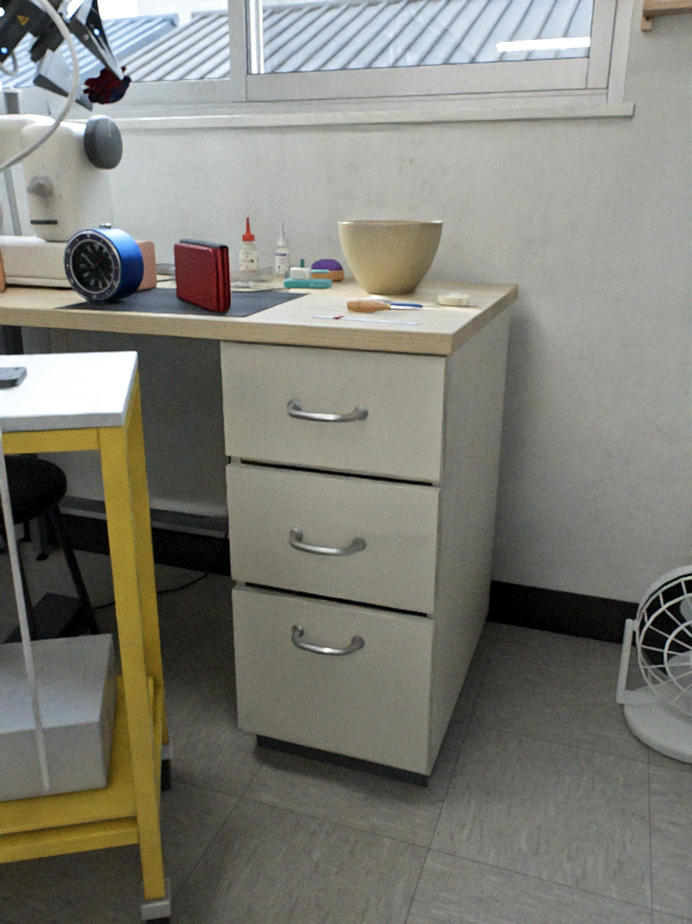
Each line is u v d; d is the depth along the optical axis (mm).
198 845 1188
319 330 1044
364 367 1061
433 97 1537
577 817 1244
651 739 1382
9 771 957
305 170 1647
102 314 1150
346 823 1230
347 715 1249
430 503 1089
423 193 1581
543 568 1740
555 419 1631
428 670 1173
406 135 1559
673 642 1456
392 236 1289
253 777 1326
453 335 992
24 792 970
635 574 1674
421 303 1257
